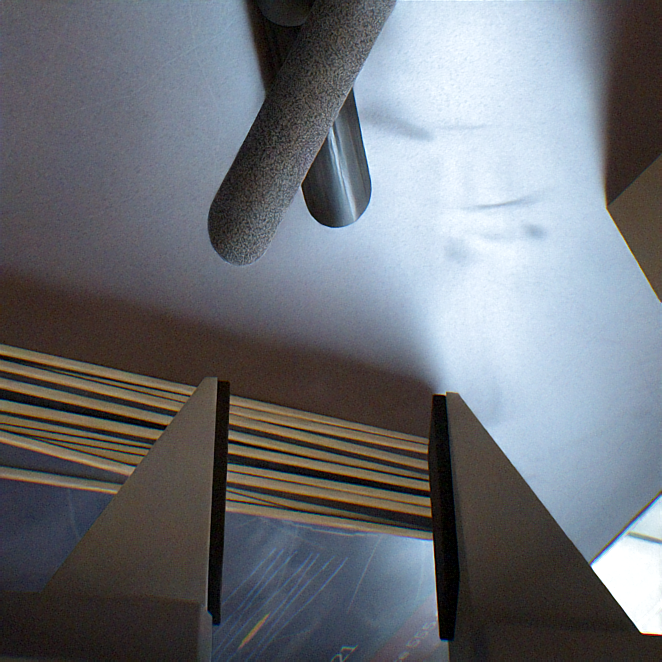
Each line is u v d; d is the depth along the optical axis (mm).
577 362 540
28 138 393
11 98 384
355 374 498
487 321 507
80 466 422
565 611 259
